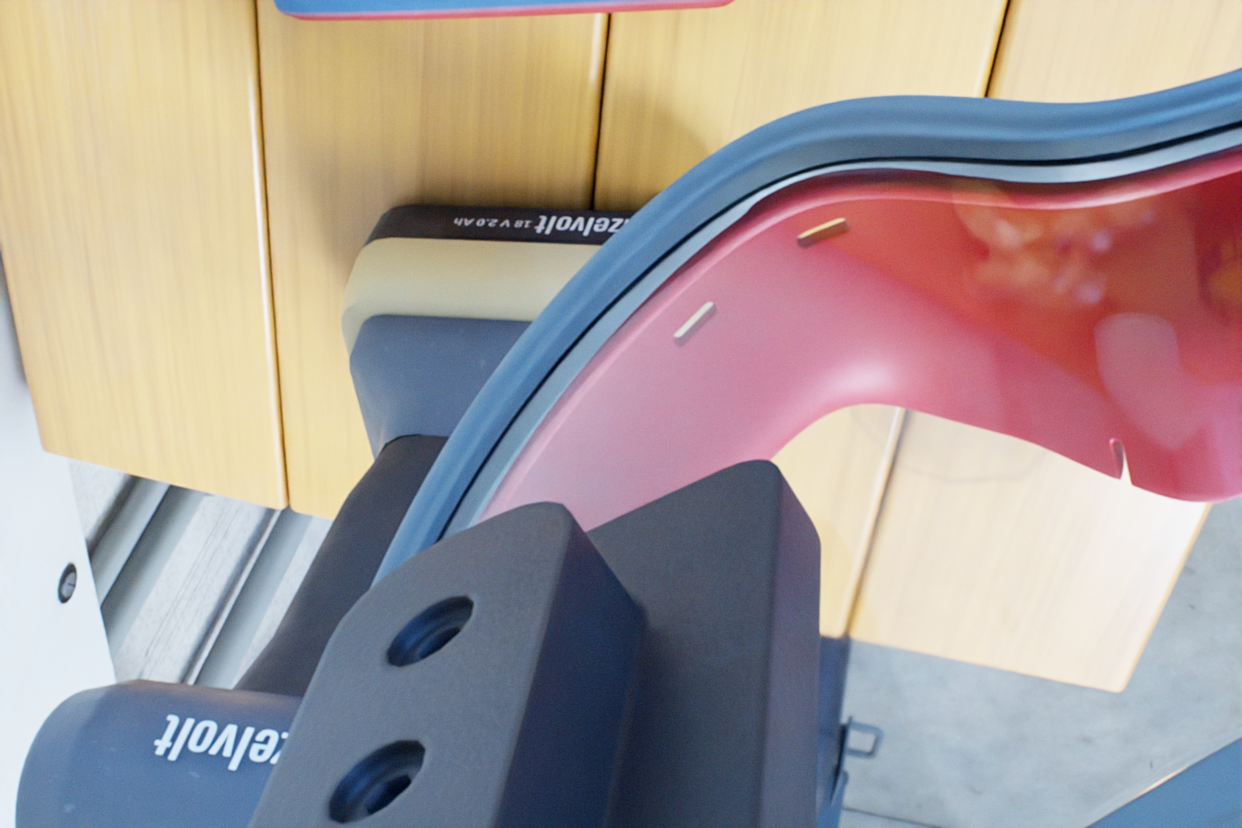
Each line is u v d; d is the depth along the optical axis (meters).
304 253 0.505
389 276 0.454
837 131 0.116
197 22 0.456
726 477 0.098
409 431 0.432
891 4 0.408
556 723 0.075
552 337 0.123
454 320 0.445
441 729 0.075
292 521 1.213
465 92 0.453
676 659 0.084
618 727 0.080
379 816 0.071
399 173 0.477
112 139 0.491
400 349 0.441
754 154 0.119
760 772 0.072
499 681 0.076
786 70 0.427
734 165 0.119
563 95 0.447
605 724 0.079
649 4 0.401
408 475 0.417
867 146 0.115
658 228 0.121
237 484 0.584
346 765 0.077
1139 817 0.076
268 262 0.514
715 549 0.091
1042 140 0.107
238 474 0.580
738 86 0.434
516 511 0.092
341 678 0.086
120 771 0.337
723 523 0.093
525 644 0.078
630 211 0.468
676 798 0.073
